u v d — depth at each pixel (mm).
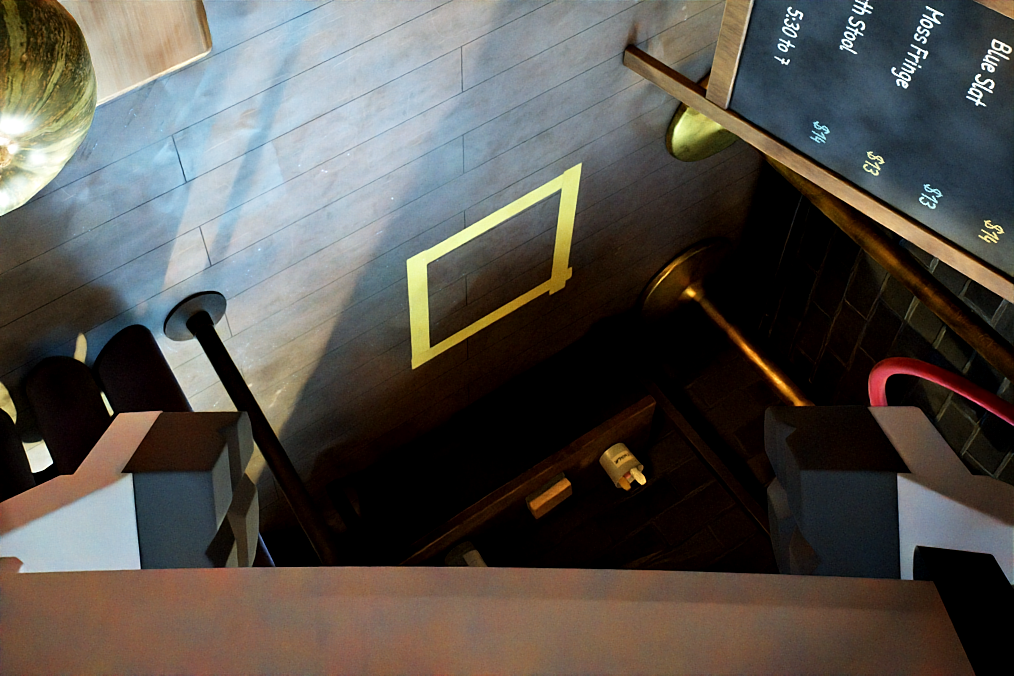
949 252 2035
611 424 2959
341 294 2397
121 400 1991
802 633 79
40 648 83
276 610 85
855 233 2468
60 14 325
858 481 118
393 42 1975
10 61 306
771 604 82
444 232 2452
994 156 1862
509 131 2334
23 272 1868
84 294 1979
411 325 2630
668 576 87
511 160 2407
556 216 2657
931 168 1965
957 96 1846
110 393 2015
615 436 2995
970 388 2409
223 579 90
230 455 136
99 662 81
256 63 1836
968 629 76
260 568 92
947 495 112
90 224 1877
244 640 82
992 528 108
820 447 123
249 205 2055
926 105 1897
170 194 1929
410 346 2691
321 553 1884
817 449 122
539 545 3091
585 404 3312
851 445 123
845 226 2484
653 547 3072
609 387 3339
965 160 1906
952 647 78
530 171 2474
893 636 79
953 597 80
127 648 83
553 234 2704
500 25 2098
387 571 90
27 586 92
